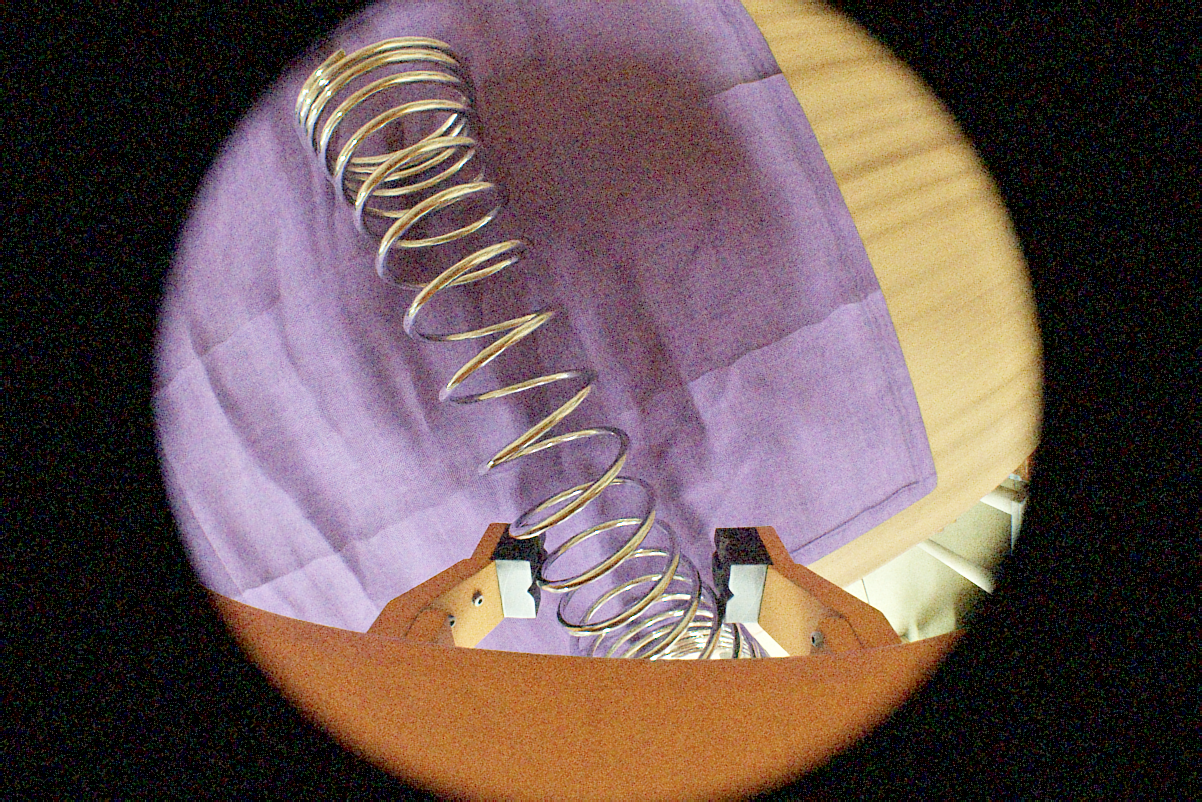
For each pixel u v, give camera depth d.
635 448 0.116
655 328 0.113
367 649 0.053
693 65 0.106
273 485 0.112
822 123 0.110
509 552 0.090
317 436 0.111
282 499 0.112
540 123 0.106
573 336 0.112
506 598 0.091
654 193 0.109
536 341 0.112
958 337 0.119
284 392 0.109
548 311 0.078
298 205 0.104
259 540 0.113
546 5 0.102
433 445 0.113
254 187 0.103
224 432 0.110
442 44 0.072
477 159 0.106
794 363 0.116
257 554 0.113
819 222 0.112
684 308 0.113
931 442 0.122
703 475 0.118
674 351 0.114
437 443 0.113
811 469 0.120
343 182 0.075
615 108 0.106
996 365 0.121
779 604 0.080
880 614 0.064
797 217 0.112
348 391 0.111
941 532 0.943
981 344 0.120
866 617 0.064
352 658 0.051
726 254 0.112
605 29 0.104
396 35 0.101
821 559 0.124
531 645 0.121
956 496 0.125
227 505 0.111
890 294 0.117
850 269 0.114
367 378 0.110
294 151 0.103
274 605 0.115
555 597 0.119
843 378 0.117
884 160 0.112
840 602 0.069
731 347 0.115
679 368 0.114
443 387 0.076
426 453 0.113
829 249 0.113
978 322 0.119
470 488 0.115
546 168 0.107
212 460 0.110
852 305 0.115
